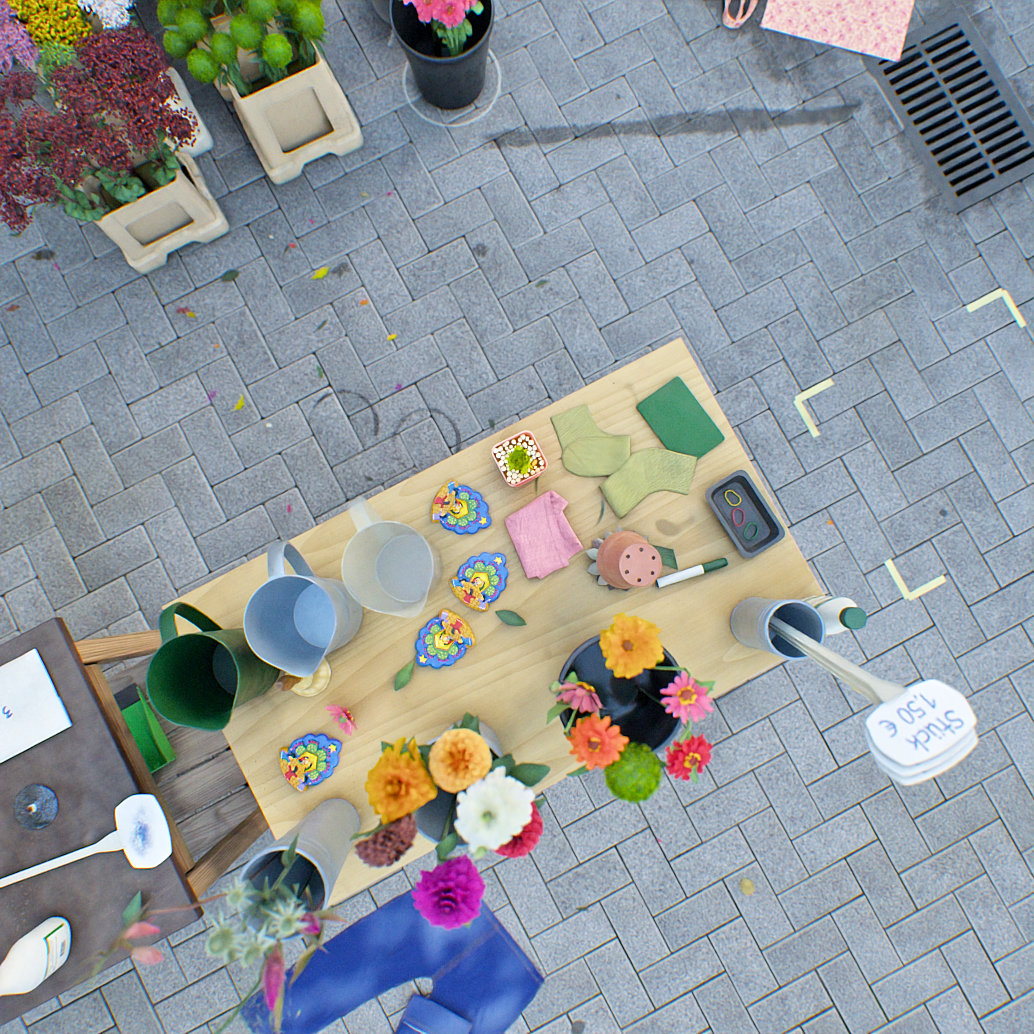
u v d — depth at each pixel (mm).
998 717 2061
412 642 1336
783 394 2127
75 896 1242
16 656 1272
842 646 2074
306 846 1044
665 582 1329
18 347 2128
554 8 2214
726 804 2039
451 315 2142
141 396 2120
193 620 1254
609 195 2172
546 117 2187
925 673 2069
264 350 2131
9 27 1711
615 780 935
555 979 2002
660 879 2024
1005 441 2120
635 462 1354
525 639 1337
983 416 2125
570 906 2017
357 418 2118
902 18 2207
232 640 1158
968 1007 2003
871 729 914
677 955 2008
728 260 2162
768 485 2108
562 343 2138
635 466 1352
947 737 883
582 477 1360
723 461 1363
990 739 2057
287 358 2129
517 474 1283
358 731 1323
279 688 1172
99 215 1870
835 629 1194
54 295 2141
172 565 2083
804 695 2062
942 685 920
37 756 1259
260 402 2120
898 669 2069
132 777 1259
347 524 1351
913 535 2099
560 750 1322
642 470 1357
